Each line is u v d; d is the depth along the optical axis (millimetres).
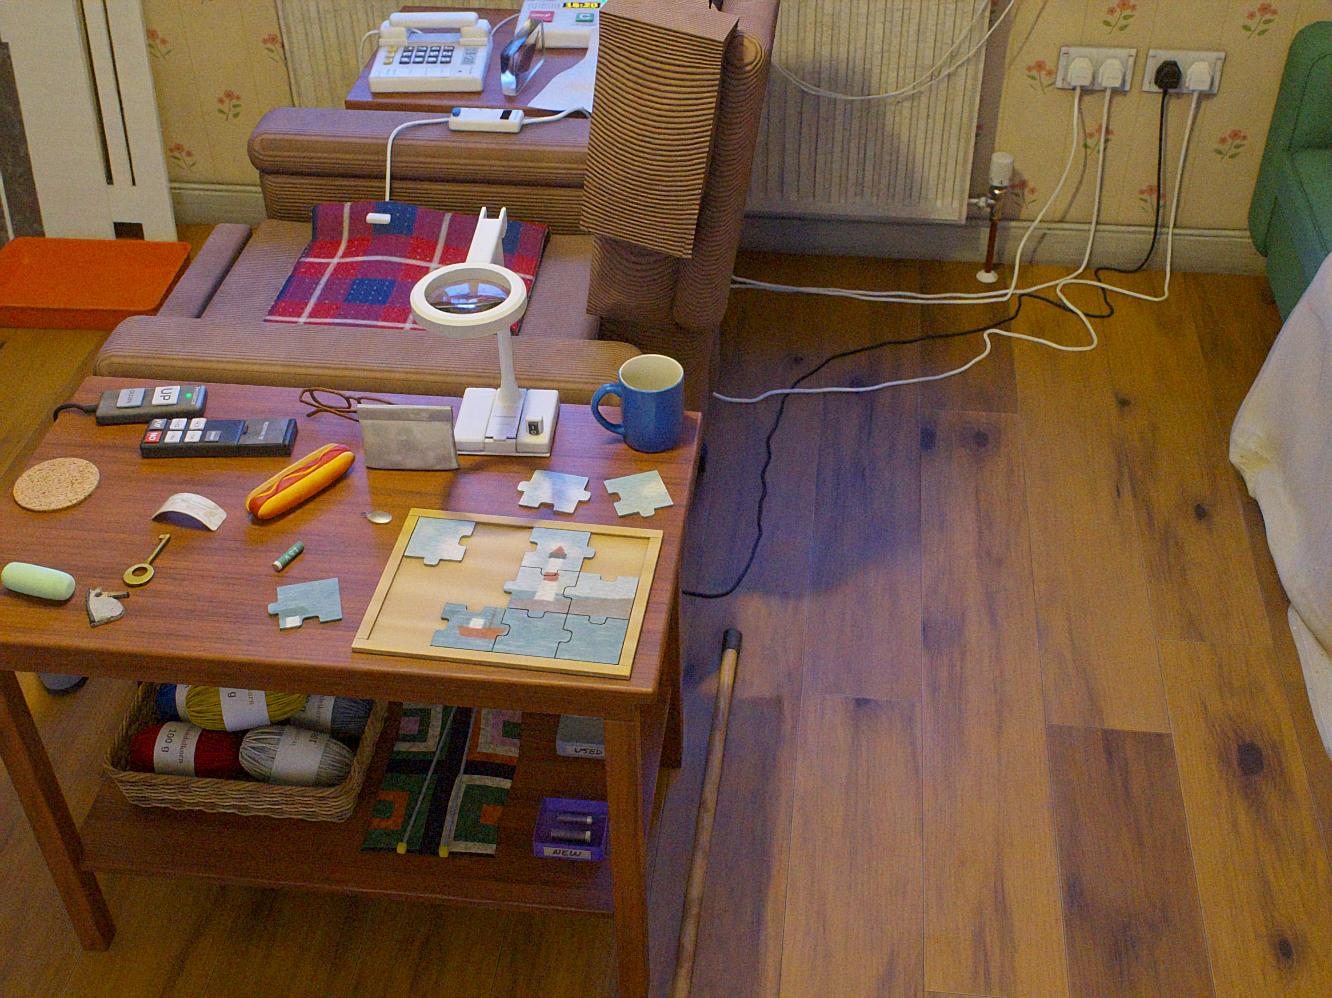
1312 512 2586
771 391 3063
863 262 3456
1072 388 3082
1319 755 2355
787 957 2101
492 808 2074
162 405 2000
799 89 3138
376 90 2770
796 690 2475
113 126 3397
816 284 3390
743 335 3244
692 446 1949
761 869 2212
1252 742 2377
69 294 3400
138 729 2198
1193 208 3327
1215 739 2383
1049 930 2127
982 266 3435
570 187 2627
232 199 3577
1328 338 2550
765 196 3293
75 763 2383
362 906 2175
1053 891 2176
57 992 2079
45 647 1703
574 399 2072
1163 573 2669
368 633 1694
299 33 3185
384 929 2146
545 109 2725
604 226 2004
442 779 2114
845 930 2132
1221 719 2414
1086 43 3130
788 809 2293
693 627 2587
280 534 1834
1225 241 3346
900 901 2167
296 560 1798
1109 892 2173
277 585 1766
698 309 2090
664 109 1872
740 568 2696
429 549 1799
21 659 1766
